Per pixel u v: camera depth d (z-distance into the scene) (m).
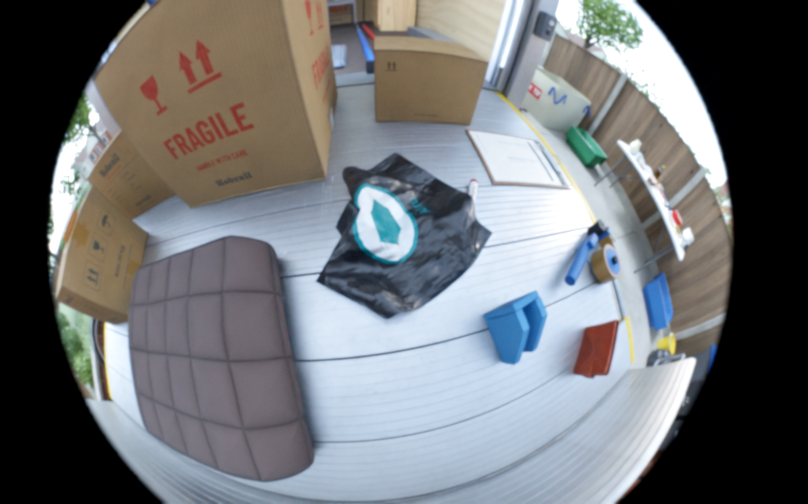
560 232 0.418
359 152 0.498
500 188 0.463
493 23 0.597
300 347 0.305
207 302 0.214
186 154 0.276
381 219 0.342
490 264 0.377
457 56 0.368
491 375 0.287
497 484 0.160
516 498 0.105
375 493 0.184
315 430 0.241
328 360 0.300
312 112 0.324
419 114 0.542
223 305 0.218
